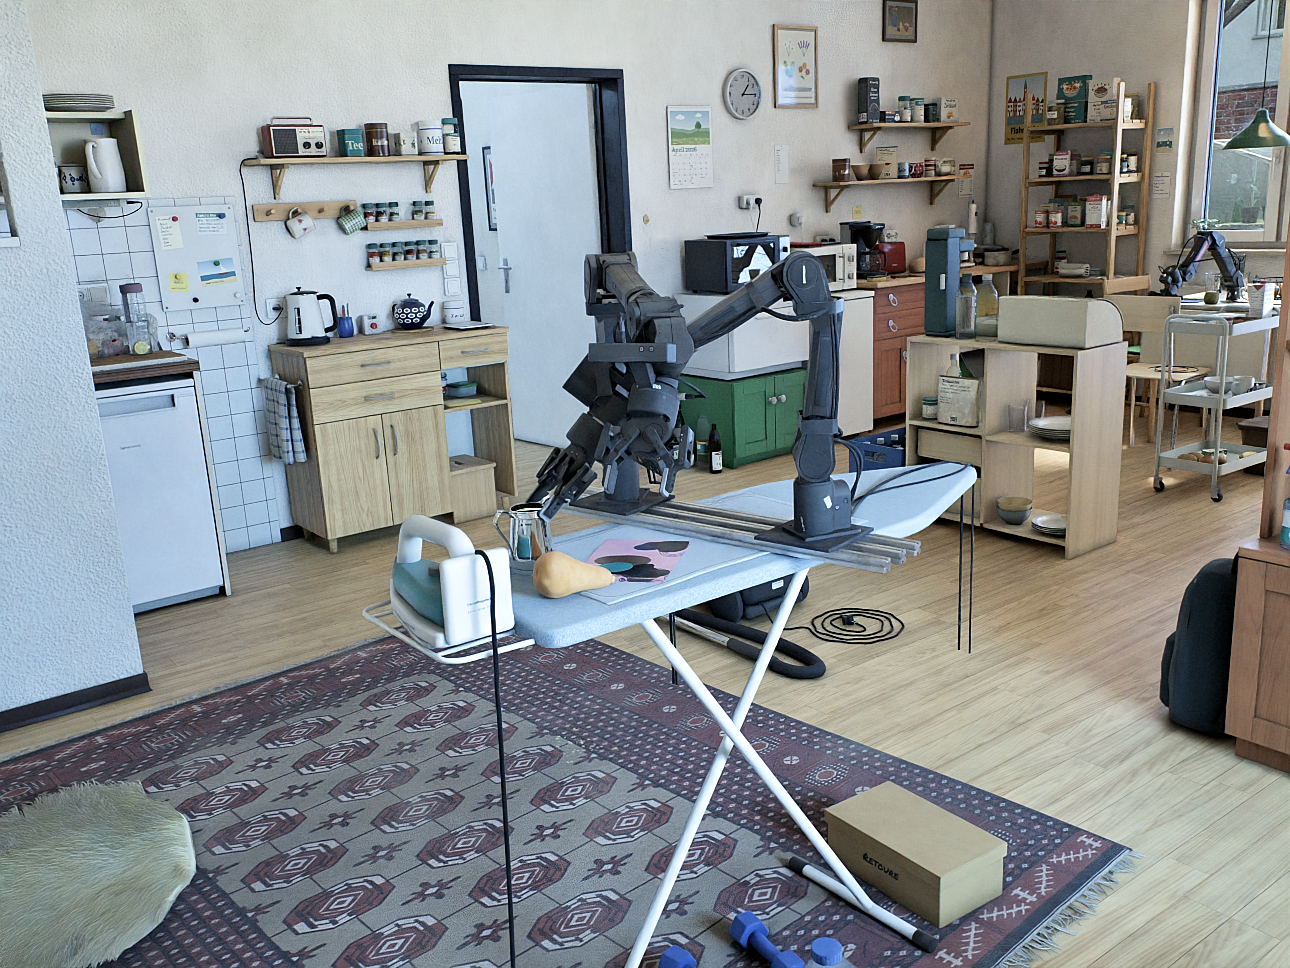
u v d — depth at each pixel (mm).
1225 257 5634
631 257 1963
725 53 6266
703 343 1742
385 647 3892
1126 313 5646
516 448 6891
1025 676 3442
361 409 4892
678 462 1652
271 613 4289
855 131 6967
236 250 4853
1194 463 5164
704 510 2029
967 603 4048
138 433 4187
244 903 2502
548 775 2979
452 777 2995
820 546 1767
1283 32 6303
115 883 2542
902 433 5443
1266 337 5620
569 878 2529
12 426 3299
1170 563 4357
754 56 6392
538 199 6486
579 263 6339
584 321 6411
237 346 4933
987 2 7490
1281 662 2754
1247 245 6676
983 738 3078
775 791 2107
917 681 3442
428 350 5035
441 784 2962
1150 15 6735
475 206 7304
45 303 3296
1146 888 2412
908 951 2241
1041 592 4120
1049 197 7457
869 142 6972
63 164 4422
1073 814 2698
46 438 3357
